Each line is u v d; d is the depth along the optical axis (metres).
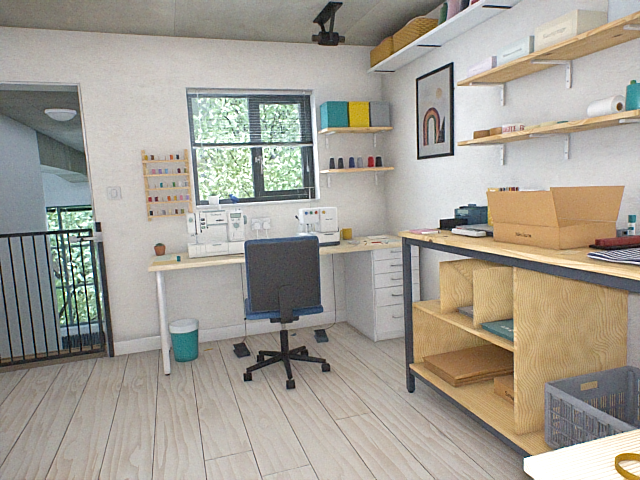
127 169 3.347
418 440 2.114
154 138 3.382
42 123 5.213
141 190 3.390
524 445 1.743
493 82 2.487
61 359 3.428
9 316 4.258
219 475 1.935
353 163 3.710
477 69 2.404
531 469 0.716
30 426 2.452
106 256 3.362
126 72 3.284
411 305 2.524
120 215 3.363
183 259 3.118
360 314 3.656
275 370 2.997
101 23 3.046
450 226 2.416
